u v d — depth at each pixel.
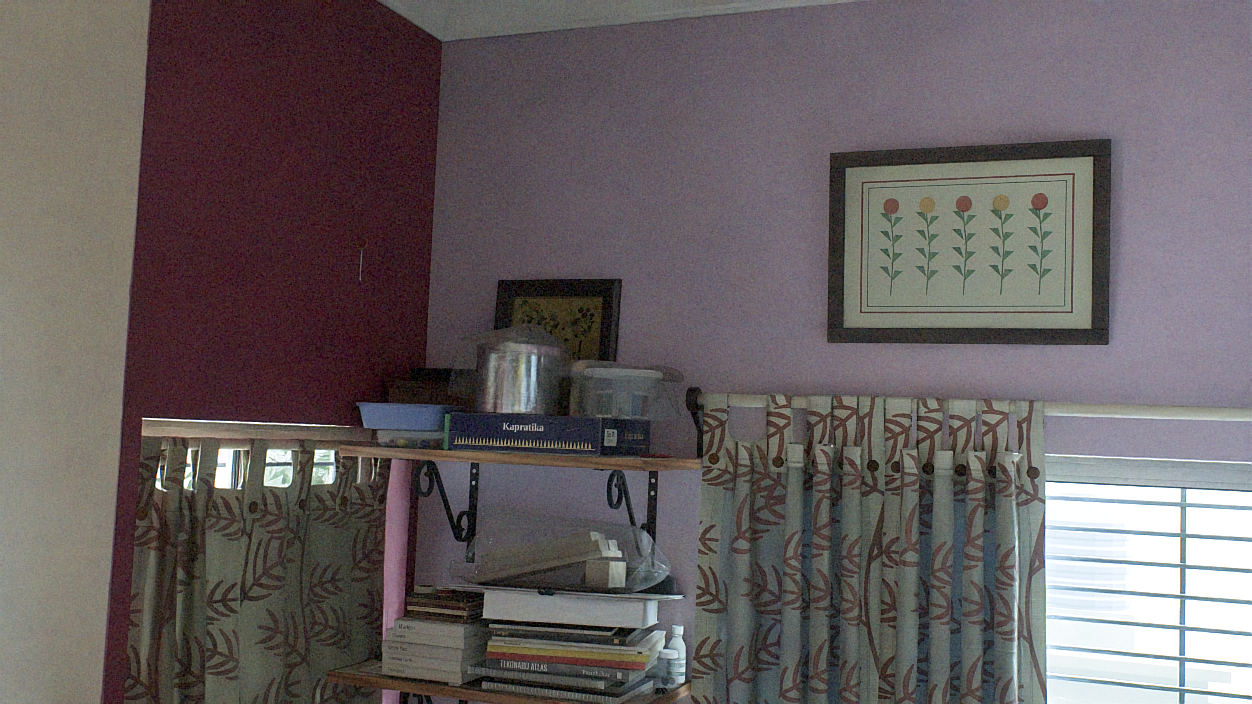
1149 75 2.336
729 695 2.411
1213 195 2.277
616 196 2.734
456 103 2.910
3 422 1.726
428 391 2.664
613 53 2.765
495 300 2.828
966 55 2.469
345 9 2.564
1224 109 2.282
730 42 2.662
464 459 2.442
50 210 1.798
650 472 2.648
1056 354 2.359
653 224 2.695
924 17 2.507
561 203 2.784
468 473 2.819
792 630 2.367
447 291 2.878
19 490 1.753
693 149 2.674
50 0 1.793
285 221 2.385
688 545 2.606
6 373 1.729
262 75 2.314
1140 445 2.290
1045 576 2.263
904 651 2.275
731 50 2.659
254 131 2.295
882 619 2.374
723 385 2.605
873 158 2.473
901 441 2.363
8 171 1.728
